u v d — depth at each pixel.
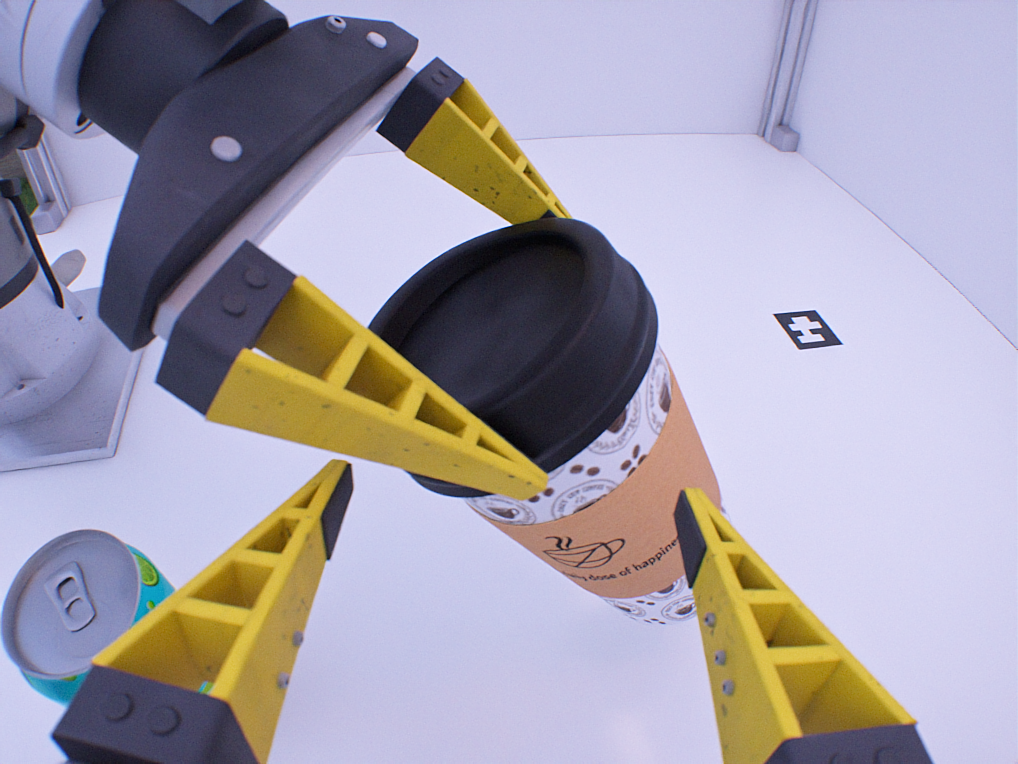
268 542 0.108
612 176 0.649
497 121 0.187
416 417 0.125
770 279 0.514
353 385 0.122
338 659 0.272
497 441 0.127
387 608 0.294
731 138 0.758
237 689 0.074
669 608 0.216
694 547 0.120
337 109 0.132
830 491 0.349
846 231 0.589
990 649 0.264
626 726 0.252
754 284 0.507
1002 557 0.306
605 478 0.156
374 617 0.290
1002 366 0.439
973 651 0.264
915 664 0.263
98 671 0.069
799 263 0.536
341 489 0.126
